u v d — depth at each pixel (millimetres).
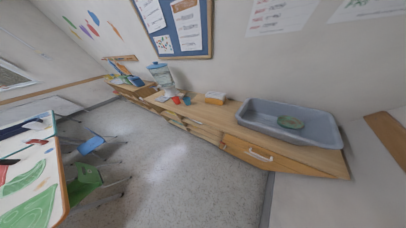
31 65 1436
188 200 774
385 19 245
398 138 311
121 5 600
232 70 580
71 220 757
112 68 1801
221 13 394
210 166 960
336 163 354
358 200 326
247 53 465
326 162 360
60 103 1768
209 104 765
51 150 839
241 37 426
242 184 817
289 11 307
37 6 1237
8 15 1175
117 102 2408
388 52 279
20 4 1197
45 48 1459
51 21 1398
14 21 1215
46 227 452
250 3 334
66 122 1926
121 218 734
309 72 406
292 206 516
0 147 947
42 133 1054
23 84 1501
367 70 325
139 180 931
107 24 821
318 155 382
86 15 867
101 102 2334
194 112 702
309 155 385
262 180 823
